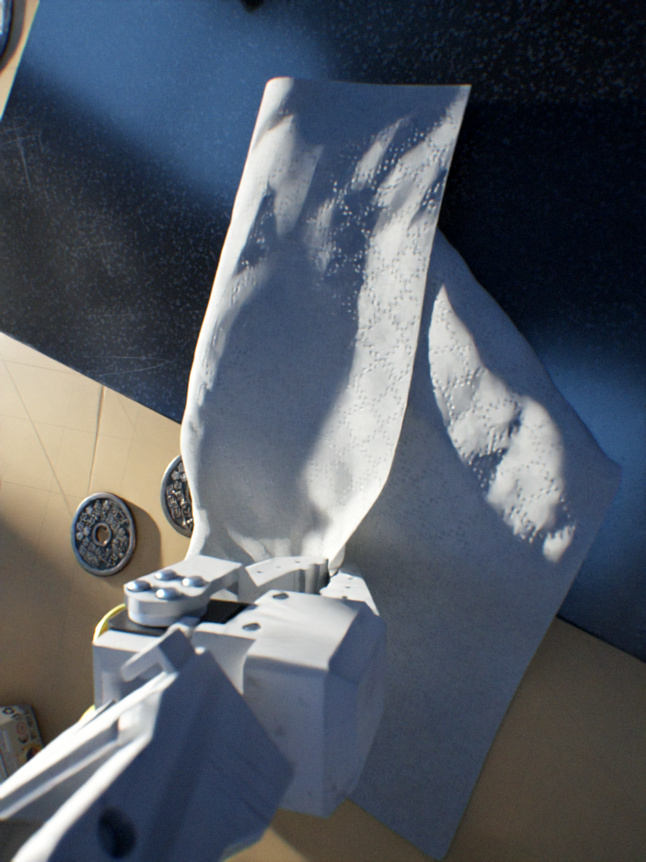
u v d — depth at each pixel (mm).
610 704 221
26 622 329
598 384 200
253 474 246
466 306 203
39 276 296
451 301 204
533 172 211
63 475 324
